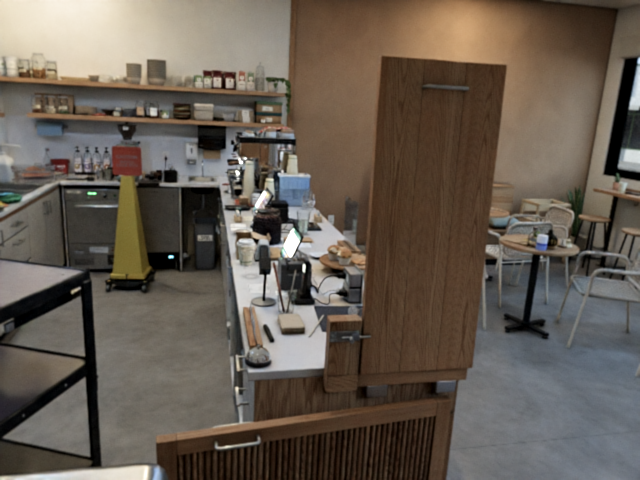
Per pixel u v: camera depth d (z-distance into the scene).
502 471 2.584
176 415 2.902
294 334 1.860
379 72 1.415
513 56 6.167
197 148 5.666
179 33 5.352
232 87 5.349
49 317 4.086
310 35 5.626
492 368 3.638
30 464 2.181
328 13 5.608
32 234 4.162
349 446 1.613
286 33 5.570
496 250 5.129
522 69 6.232
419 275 1.567
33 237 4.186
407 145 1.470
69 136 5.369
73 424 2.774
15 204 3.766
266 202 3.292
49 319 4.050
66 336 3.780
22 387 1.888
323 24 5.626
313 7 5.560
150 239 5.198
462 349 1.657
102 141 5.447
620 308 4.955
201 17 5.357
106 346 3.661
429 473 1.741
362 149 6.068
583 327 4.449
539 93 6.357
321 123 5.892
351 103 5.906
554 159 6.629
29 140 5.301
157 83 5.209
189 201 5.803
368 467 1.660
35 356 2.115
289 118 5.789
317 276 2.514
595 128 6.640
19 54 5.101
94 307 4.325
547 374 3.593
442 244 1.561
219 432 1.462
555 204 6.244
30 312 1.805
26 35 5.073
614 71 6.353
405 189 1.497
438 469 1.749
